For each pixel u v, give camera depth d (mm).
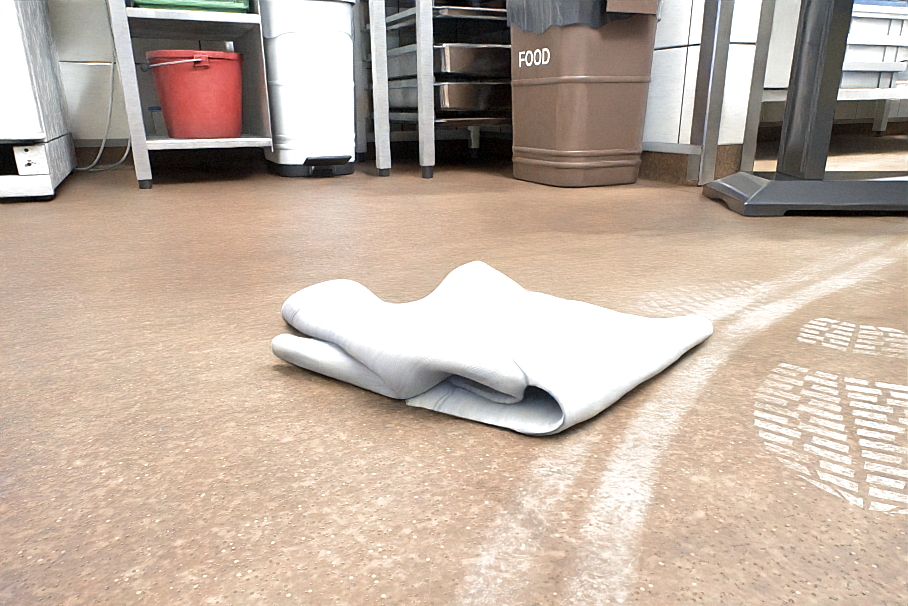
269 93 1582
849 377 423
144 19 1357
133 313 566
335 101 1610
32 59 1219
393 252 792
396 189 1385
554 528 275
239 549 264
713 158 1374
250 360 459
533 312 468
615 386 370
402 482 309
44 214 1088
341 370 410
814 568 251
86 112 1769
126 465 327
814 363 446
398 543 266
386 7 2025
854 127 3073
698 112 1354
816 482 307
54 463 329
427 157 1569
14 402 398
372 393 405
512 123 1524
